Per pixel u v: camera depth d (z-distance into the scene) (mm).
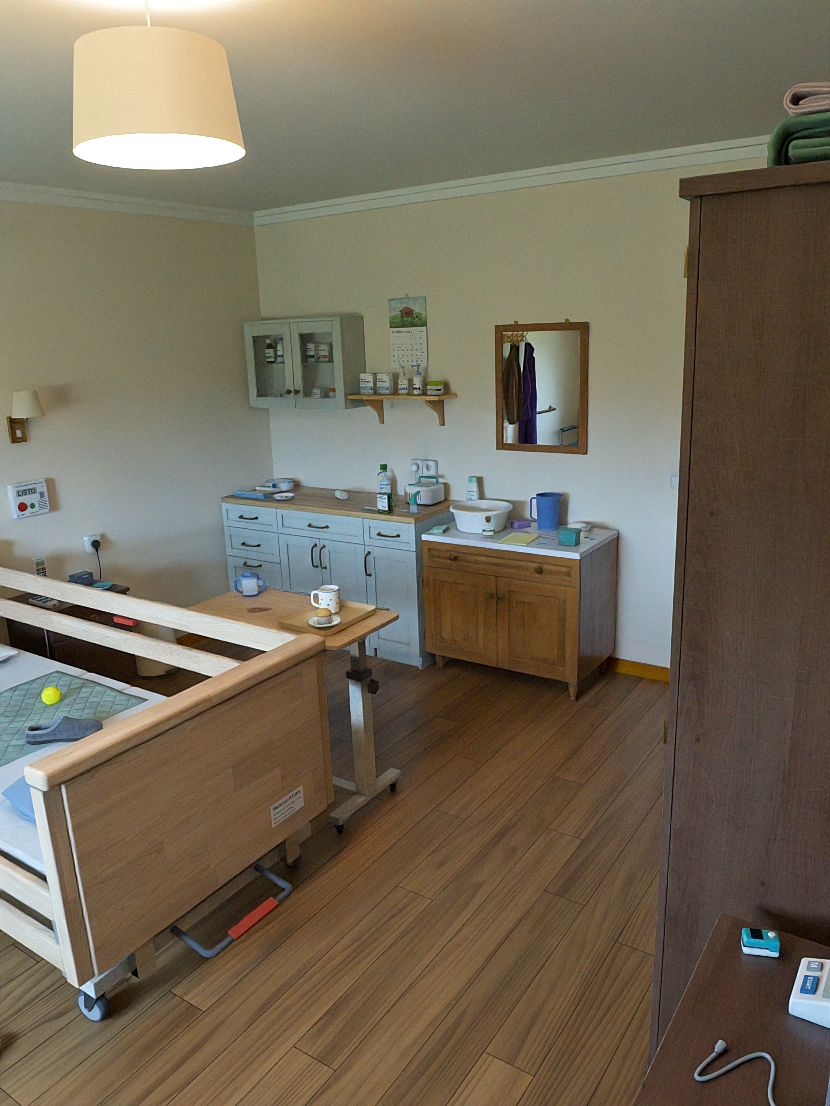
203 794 2314
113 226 4287
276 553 4945
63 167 3502
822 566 1367
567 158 3768
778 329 1318
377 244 4640
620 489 4189
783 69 2498
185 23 1966
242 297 5094
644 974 2352
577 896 2693
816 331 1288
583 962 2408
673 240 3758
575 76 2519
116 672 4152
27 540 4098
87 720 2844
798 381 1320
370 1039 2169
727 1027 1271
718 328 1369
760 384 1353
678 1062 1213
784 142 1484
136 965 2211
